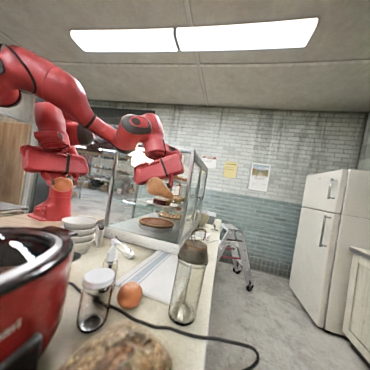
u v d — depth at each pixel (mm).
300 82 2128
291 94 2383
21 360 223
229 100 2787
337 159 2637
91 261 623
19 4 1727
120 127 607
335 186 1763
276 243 2798
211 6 1426
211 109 3074
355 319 1528
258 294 2167
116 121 3697
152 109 3324
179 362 322
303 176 2731
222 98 2760
